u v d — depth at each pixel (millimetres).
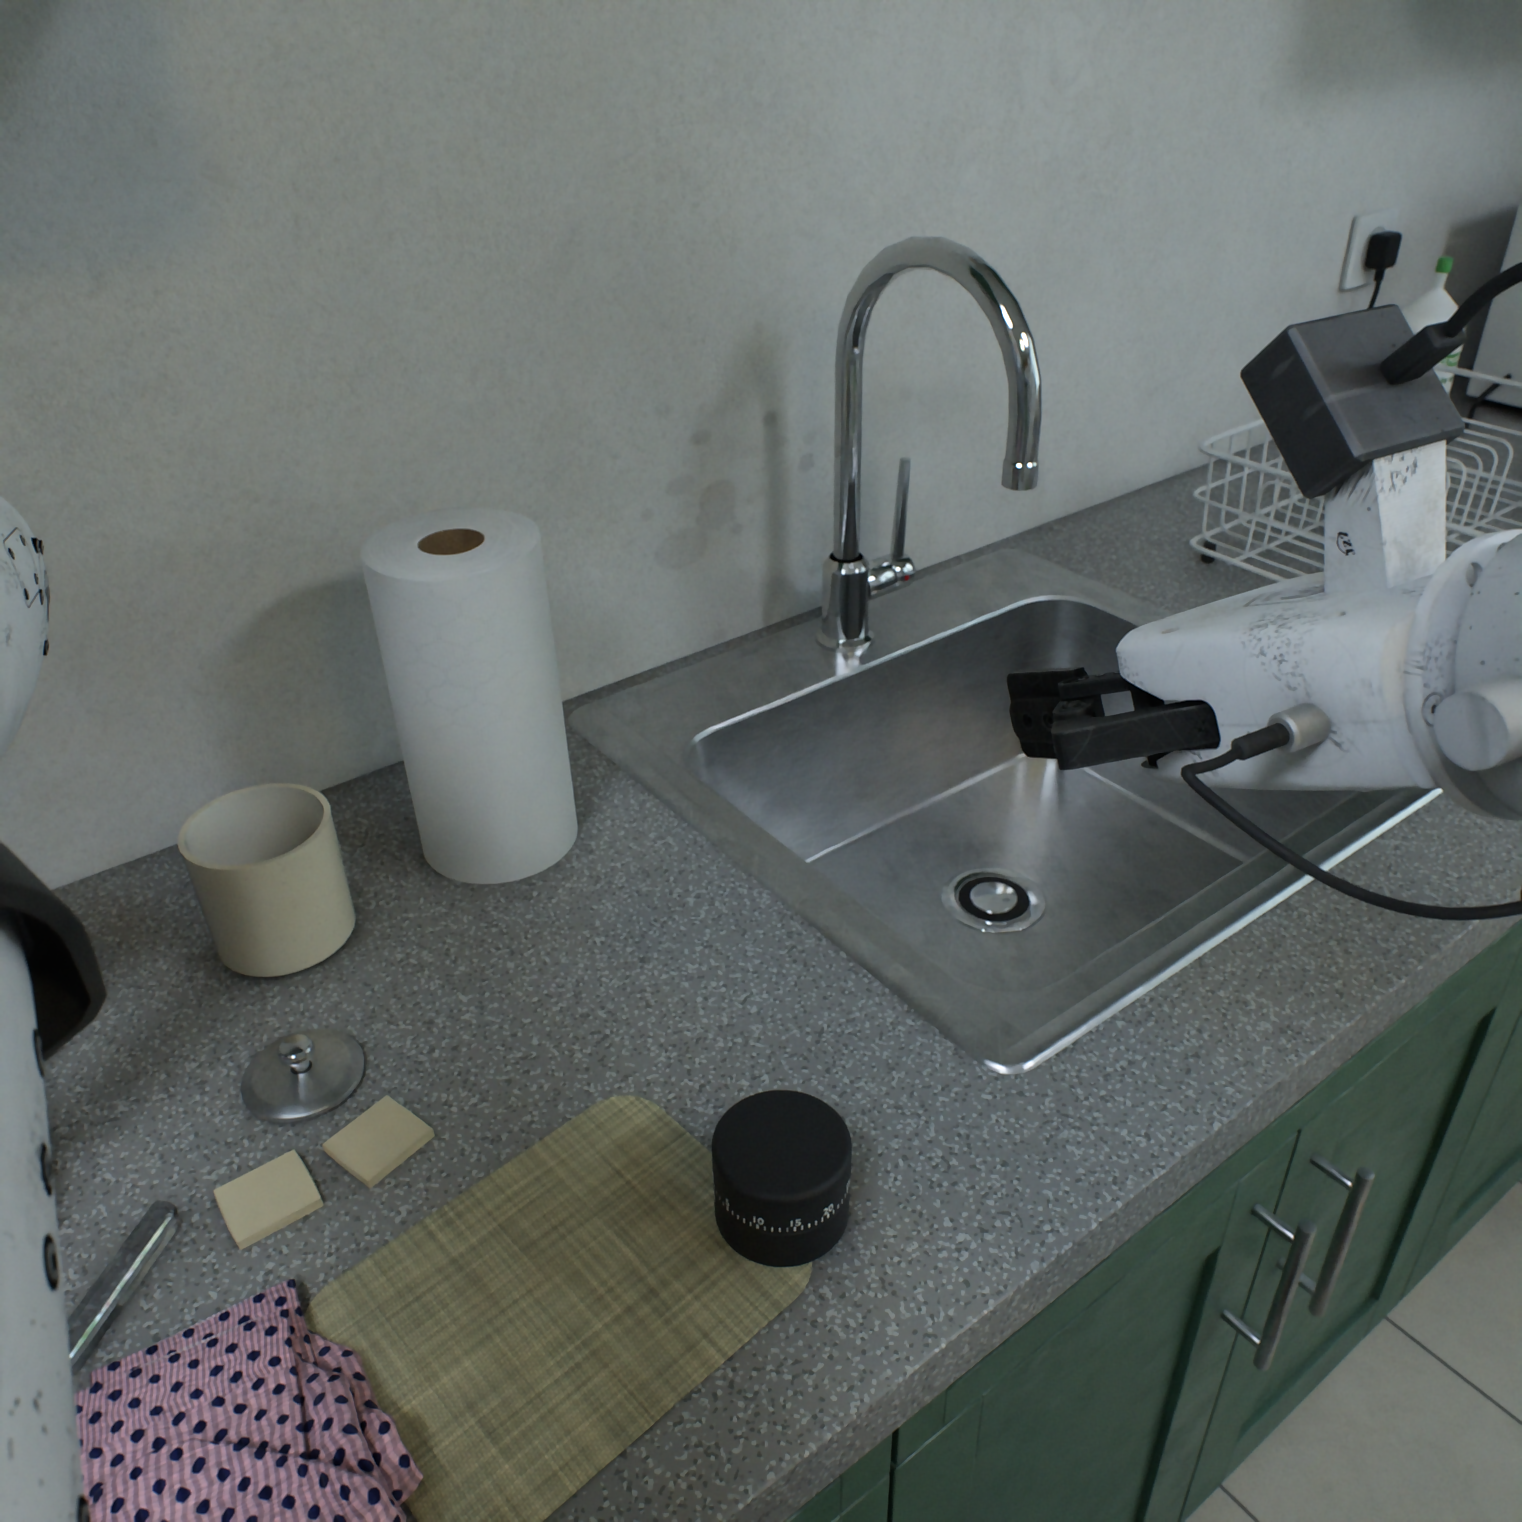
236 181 757
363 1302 598
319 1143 681
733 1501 520
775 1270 607
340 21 754
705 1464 533
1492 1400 1465
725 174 953
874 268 935
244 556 856
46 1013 240
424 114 805
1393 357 332
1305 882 844
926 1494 758
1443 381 1461
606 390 970
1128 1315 846
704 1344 576
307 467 856
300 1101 696
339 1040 735
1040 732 439
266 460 837
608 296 938
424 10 779
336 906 796
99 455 775
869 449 1164
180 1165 671
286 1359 552
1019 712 447
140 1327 592
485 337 893
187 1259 622
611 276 932
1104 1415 937
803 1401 555
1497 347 1604
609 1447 538
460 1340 581
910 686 1150
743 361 1037
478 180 843
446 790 826
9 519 393
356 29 761
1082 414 1329
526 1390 560
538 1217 636
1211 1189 839
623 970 789
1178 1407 1025
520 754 820
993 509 1307
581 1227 630
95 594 808
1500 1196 1509
